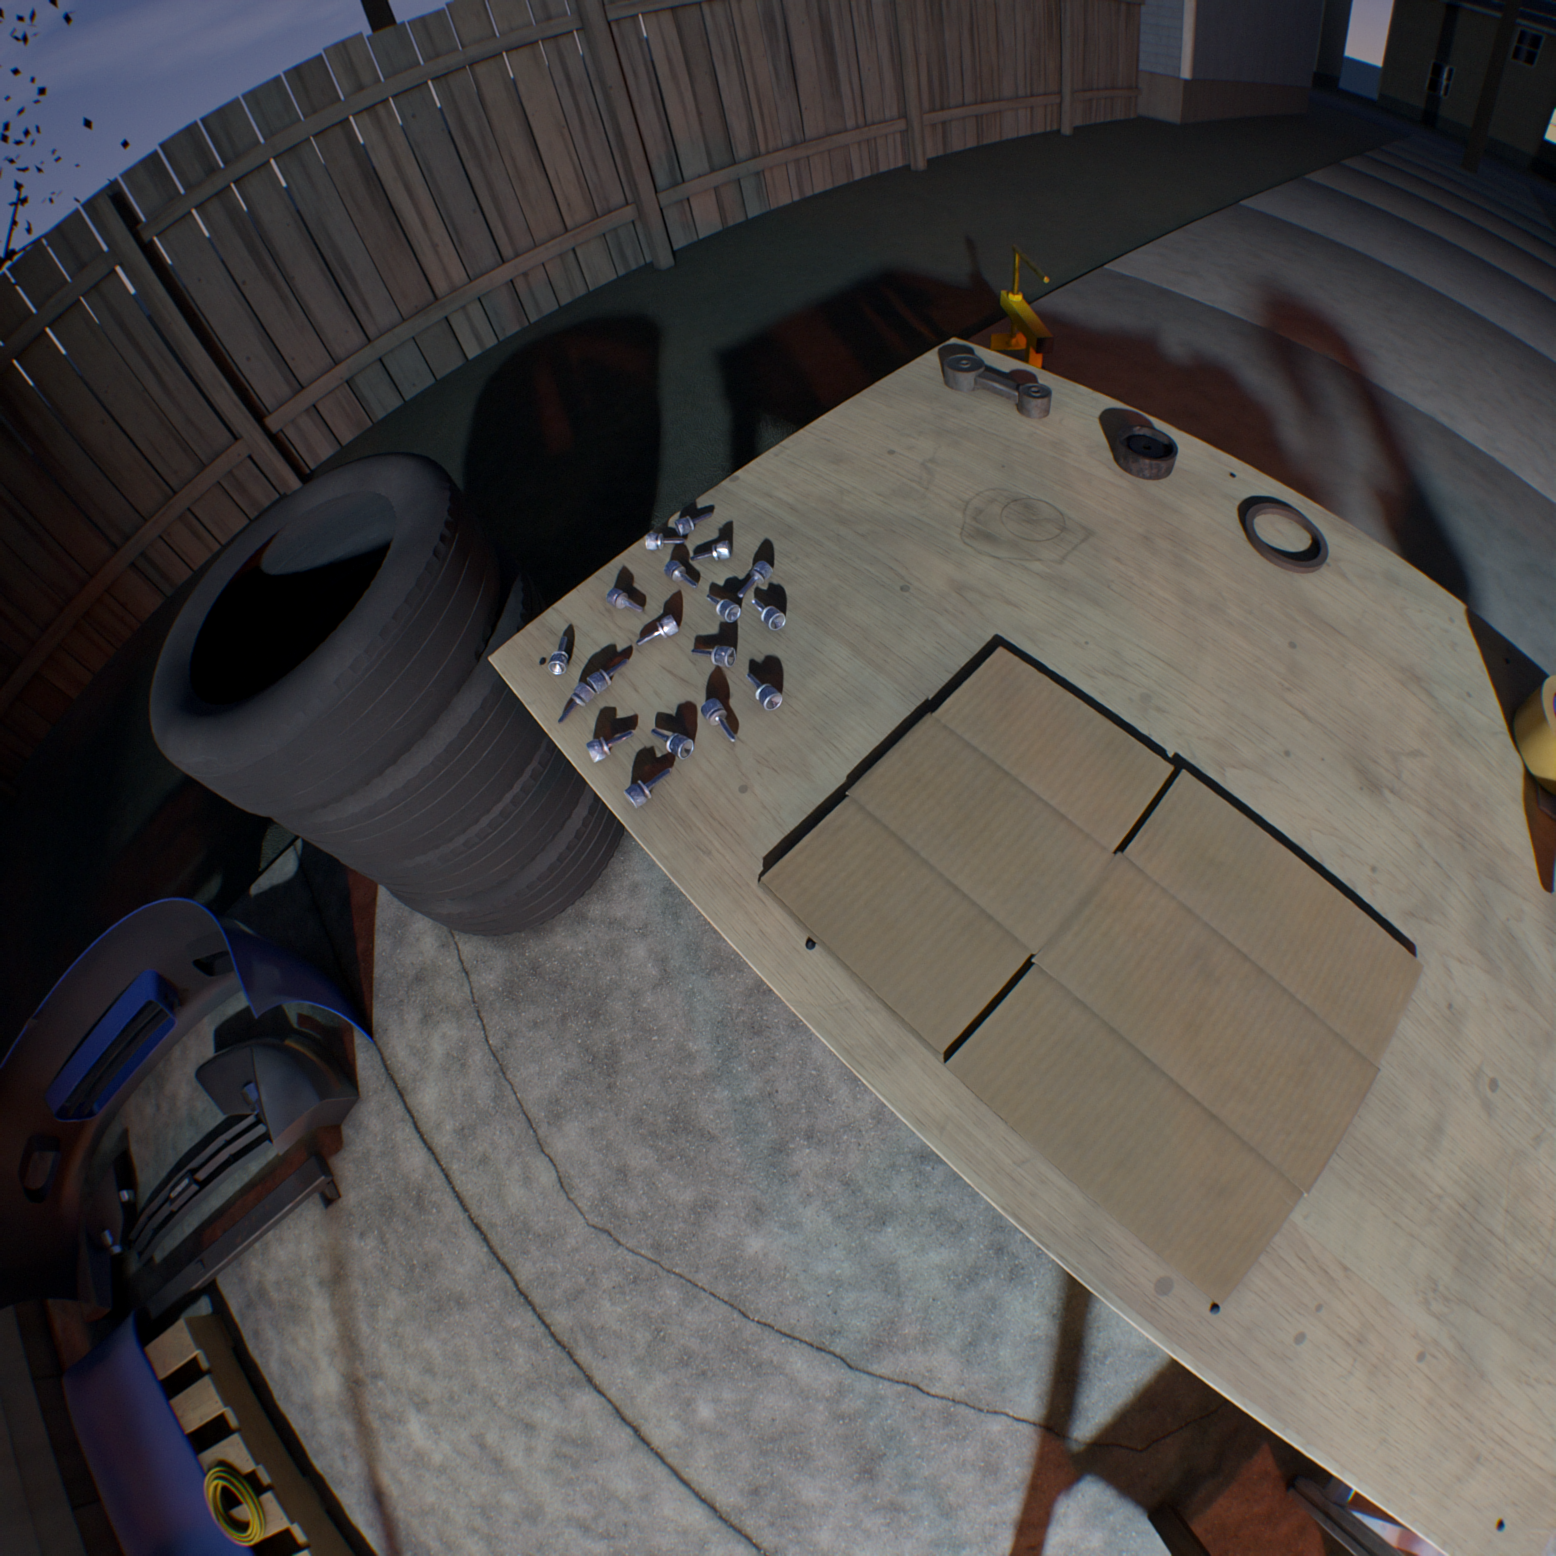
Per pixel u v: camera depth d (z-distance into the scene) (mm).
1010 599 569
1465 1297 200
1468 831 373
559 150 2526
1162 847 425
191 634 841
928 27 3085
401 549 783
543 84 2215
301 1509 574
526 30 1923
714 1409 794
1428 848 378
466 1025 1239
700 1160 1048
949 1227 922
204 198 1562
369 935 1381
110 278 1484
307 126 1659
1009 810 462
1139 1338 743
